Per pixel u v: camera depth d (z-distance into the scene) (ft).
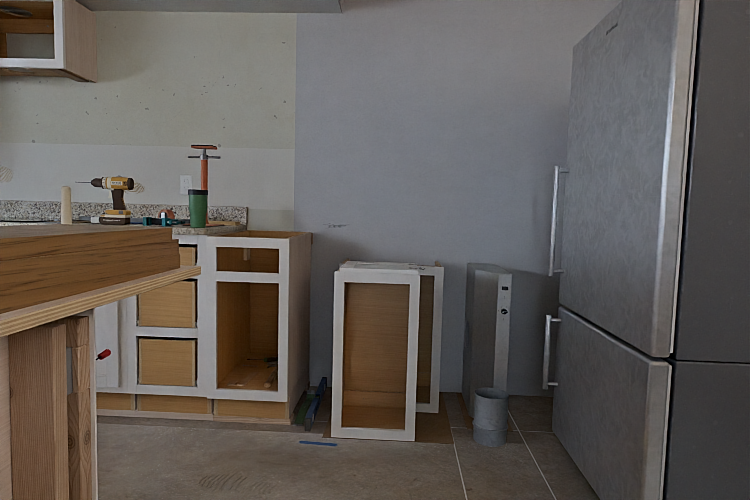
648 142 4.743
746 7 4.305
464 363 9.416
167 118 9.644
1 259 1.915
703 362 4.564
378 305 8.470
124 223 8.005
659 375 4.584
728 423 4.587
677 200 4.456
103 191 9.816
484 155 9.407
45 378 3.192
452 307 9.659
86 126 9.732
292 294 8.060
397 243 9.615
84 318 3.477
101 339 7.841
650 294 4.619
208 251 7.662
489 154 9.401
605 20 5.858
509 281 7.933
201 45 9.504
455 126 9.392
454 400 9.350
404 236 9.598
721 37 4.333
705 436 4.607
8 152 9.848
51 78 9.693
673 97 4.392
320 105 9.483
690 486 4.650
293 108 9.512
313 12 9.318
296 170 9.600
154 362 7.877
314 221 9.660
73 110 9.720
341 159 9.542
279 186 9.640
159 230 3.071
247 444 7.395
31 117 9.771
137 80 9.615
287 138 9.561
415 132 9.436
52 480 3.244
